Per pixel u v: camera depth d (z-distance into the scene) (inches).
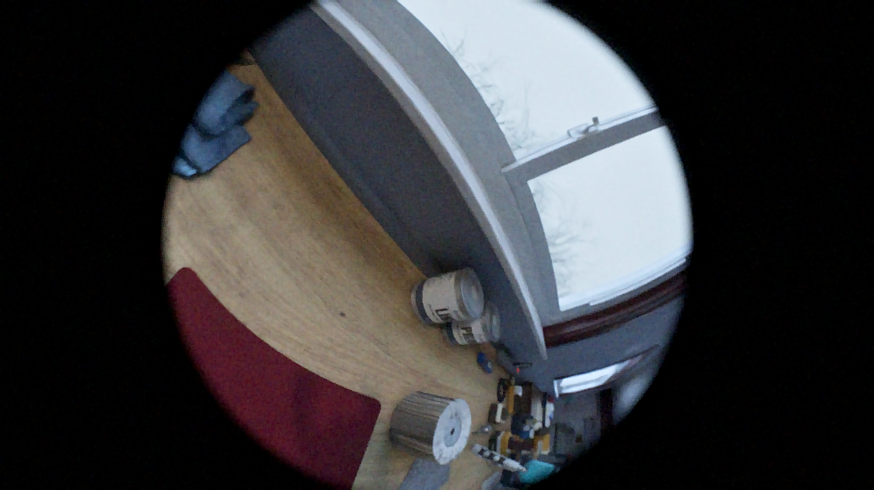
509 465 5.56
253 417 2.96
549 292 20.30
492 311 15.96
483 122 12.42
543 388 56.49
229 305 4.62
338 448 4.87
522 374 40.33
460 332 15.39
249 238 6.32
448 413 8.08
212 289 4.11
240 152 6.25
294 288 7.69
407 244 17.44
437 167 12.09
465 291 12.30
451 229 15.11
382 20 6.84
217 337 3.53
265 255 6.87
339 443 5.12
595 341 22.26
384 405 8.65
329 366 7.45
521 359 31.52
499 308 20.60
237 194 6.04
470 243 15.53
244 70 5.51
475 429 14.21
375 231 14.08
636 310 14.84
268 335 5.68
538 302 21.54
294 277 7.89
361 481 4.08
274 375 4.93
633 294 15.95
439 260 17.74
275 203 7.96
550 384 49.57
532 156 12.19
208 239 4.41
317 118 11.14
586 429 94.61
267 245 7.09
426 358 13.45
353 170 13.69
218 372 2.84
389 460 6.29
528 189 13.53
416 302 14.32
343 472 3.92
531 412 37.51
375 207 15.58
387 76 6.69
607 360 28.55
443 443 6.68
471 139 12.11
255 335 5.08
